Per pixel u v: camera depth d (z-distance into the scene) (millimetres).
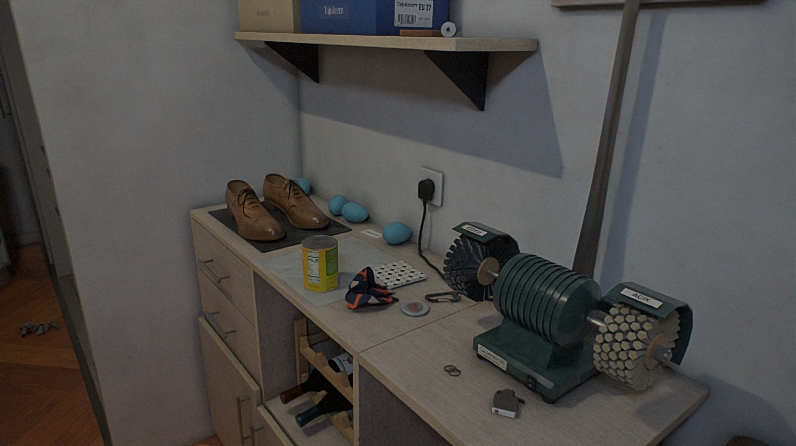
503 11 979
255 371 1368
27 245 3481
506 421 732
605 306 793
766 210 705
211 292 1556
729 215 742
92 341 1524
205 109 1525
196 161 1553
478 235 878
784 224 692
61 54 1276
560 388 753
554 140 948
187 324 1693
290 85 1667
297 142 1743
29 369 2230
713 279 777
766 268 719
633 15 750
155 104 1438
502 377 826
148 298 1588
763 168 697
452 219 1216
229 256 1343
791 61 651
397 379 815
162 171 1502
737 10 684
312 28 1172
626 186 855
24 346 2388
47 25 1243
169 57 1425
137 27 1357
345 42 1052
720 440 820
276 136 1689
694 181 770
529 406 762
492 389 797
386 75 1303
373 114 1383
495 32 1004
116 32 1332
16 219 3414
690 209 782
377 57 1317
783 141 674
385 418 980
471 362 862
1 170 3289
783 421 743
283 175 1747
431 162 1234
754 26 673
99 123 1369
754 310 742
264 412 1342
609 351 685
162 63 1418
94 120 1360
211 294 1561
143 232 1520
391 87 1297
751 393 769
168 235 1568
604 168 837
